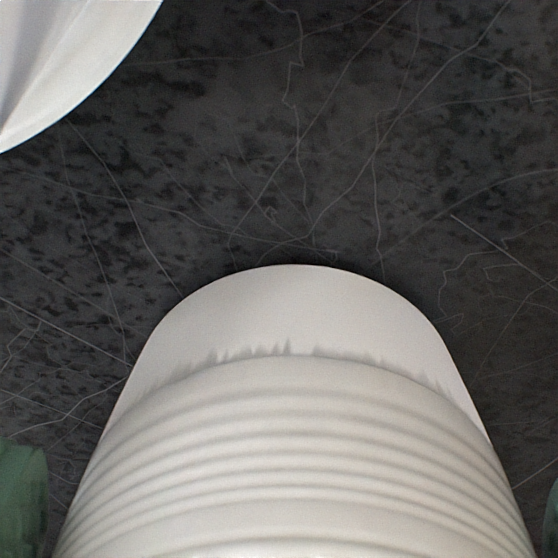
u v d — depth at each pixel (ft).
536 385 0.522
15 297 0.493
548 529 0.395
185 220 0.466
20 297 0.493
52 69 0.413
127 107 0.433
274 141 0.442
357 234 0.469
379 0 0.404
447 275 0.482
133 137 0.441
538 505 0.575
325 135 0.440
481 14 0.406
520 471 0.559
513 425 0.539
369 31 0.411
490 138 0.439
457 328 0.501
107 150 0.445
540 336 0.503
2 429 0.546
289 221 0.466
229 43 0.415
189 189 0.456
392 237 0.470
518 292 0.487
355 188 0.455
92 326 0.503
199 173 0.451
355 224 0.466
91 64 0.412
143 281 0.487
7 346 0.511
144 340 0.508
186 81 0.425
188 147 0.444
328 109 0.432
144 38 0.414
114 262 0.480
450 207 0.460
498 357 0.511
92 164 0.449
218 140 0.442
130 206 0.462
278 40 0.414
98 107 0.433
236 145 0.443
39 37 0.257
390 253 0.475
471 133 0.438
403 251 0.474
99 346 0.511
